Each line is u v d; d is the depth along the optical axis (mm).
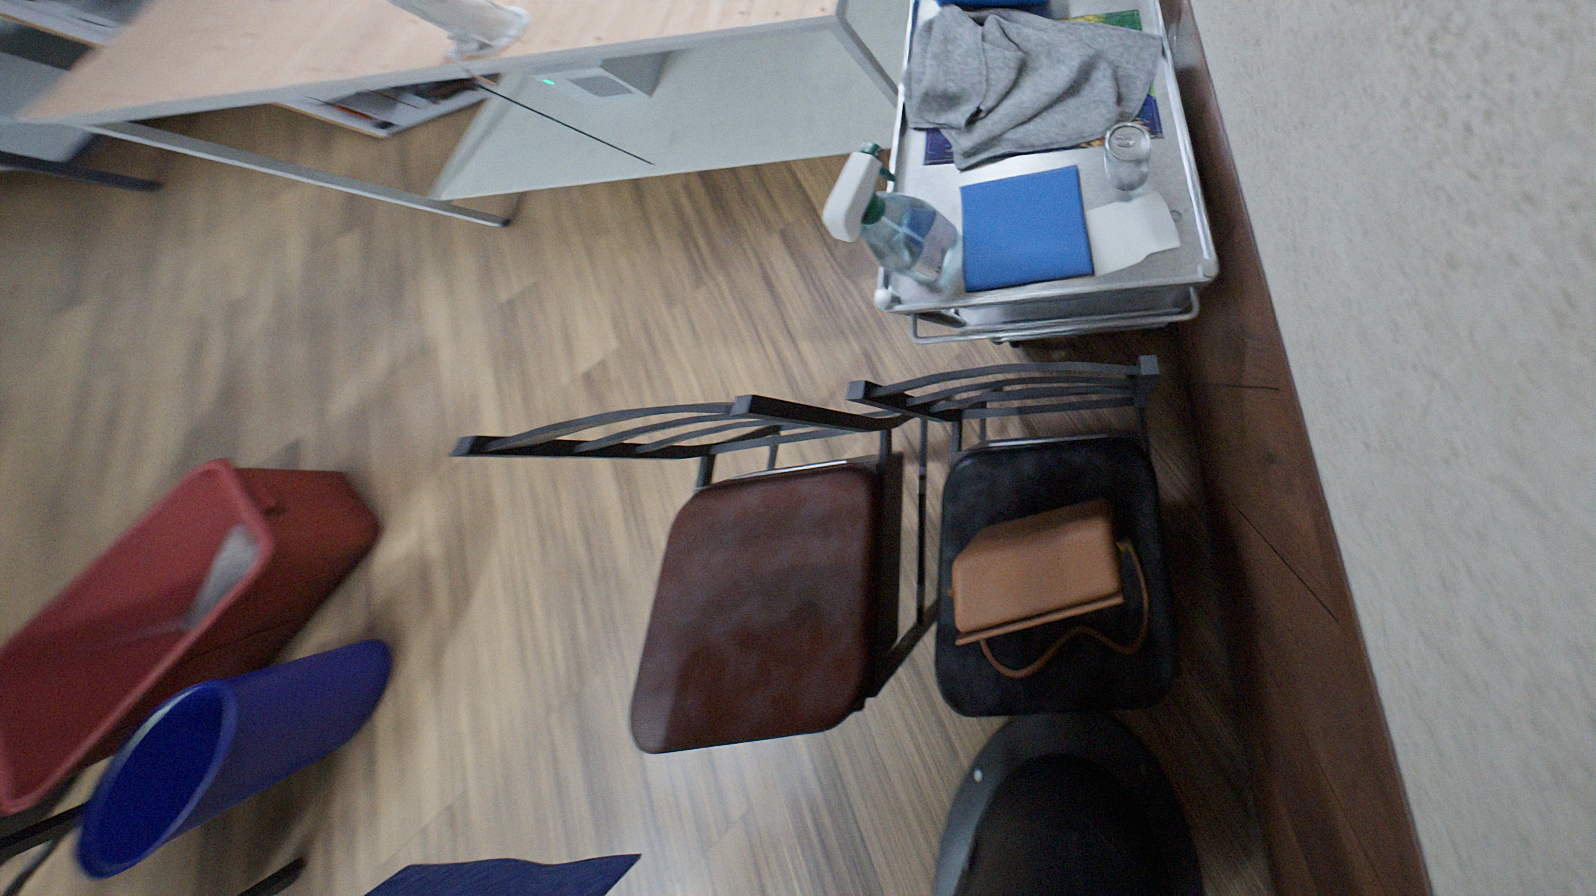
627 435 747
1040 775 936
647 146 1598
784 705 756
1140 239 668
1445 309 257
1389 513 335
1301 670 575
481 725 1116
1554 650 212
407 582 1264
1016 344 1323
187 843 1069
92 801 925
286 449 1456
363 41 1008
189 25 1095
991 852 817
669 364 1469
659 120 1646
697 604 827
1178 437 1255
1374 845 426
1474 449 247
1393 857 392
